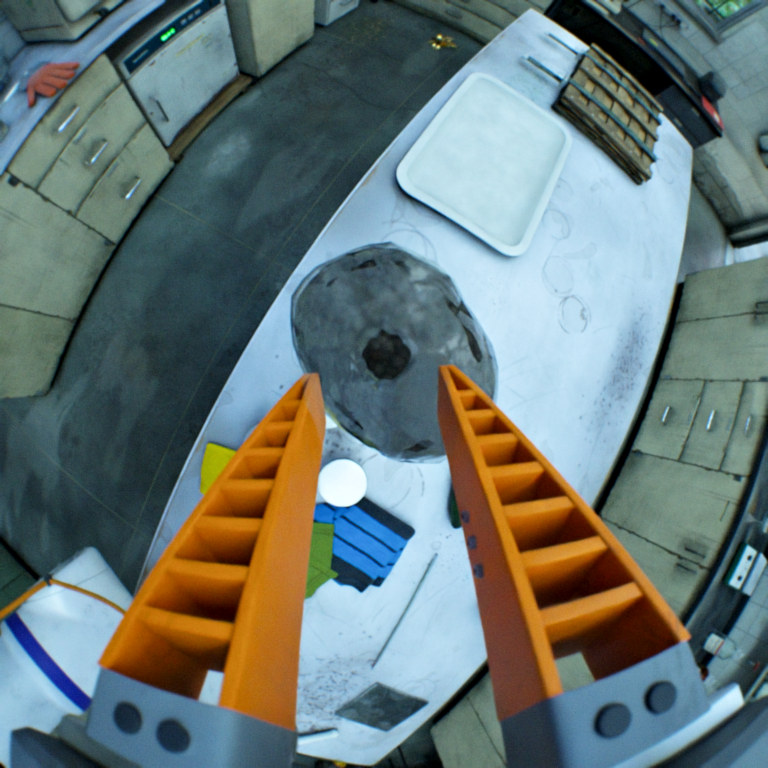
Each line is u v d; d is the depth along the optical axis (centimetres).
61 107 46.9
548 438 62.2
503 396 60.2
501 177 59.3
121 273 125.4
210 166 131.2
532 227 58.5
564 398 62.6
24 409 114.8
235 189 134.0
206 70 98.2
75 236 88.5
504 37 60.2
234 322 136.3
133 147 89.2
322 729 55.5
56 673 16.8
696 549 96.4
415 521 57.9
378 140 144.8
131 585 126.9
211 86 109.5
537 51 62.0
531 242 60.9
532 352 61.1
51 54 35.5
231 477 6.3
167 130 107.2
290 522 6.0
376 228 55.7
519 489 6.2
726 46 66.0
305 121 138.2
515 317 60.4
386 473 56.9
